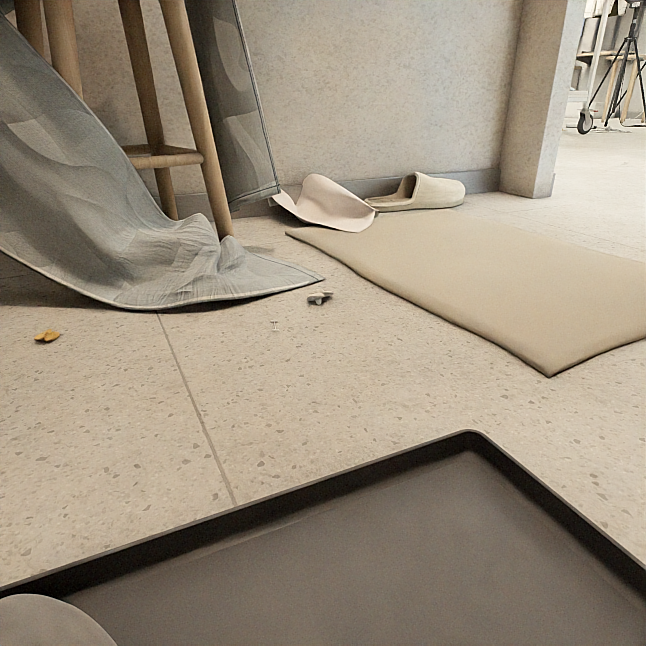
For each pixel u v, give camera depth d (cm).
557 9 109.1
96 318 59.4
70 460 36.4
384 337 54.4
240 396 44.0
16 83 55.6
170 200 89.0
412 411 41.8
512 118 125.8
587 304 60.5
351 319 58.8
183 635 24.2
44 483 34.2
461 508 31.5
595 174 161.4
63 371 48.1
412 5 105.3
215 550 28.6
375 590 26.3
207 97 79.9
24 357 50.6
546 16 111.8
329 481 31.3
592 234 93.4
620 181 148.6
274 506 30.1
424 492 32.8
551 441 38.1
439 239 88.4
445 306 60.1
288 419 40.8
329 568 27.6
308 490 30.8
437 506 31.7
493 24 115.4
